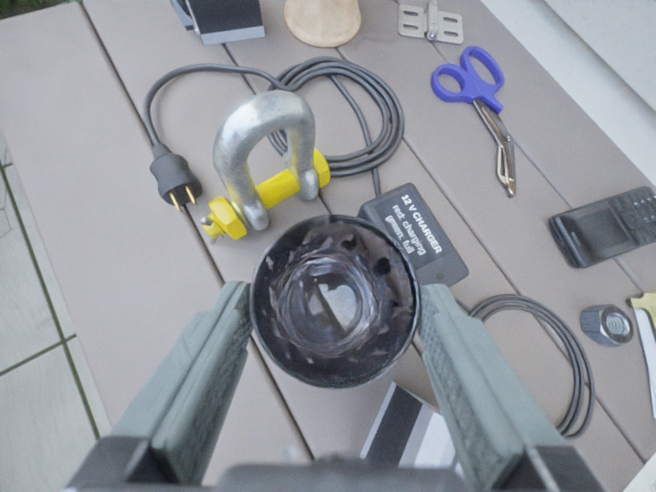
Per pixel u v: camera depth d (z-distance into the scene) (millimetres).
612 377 220
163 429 64
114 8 277
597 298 239
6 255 738
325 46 287
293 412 192
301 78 263
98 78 252
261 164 243
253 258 219
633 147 355
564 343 223
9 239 750
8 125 231
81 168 226
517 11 394
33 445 629
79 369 680
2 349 676
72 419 650
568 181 271
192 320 97
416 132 270
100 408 661
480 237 246
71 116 239
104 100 246
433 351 108
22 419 641
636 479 200
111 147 234
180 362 80
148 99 239
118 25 271
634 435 209
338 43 288
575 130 291
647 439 209
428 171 262
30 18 263
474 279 232
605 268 248
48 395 659
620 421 212
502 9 407
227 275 213
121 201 222
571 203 265
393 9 316
